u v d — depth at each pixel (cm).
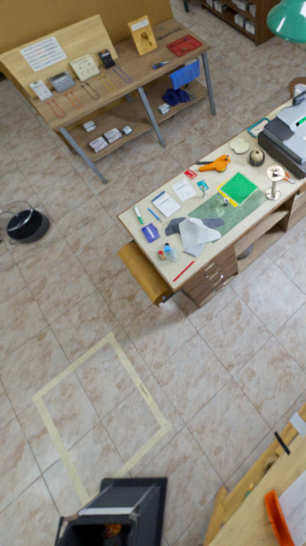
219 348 225.1
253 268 255.1
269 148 193.1
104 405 207.1
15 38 214.6
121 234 268.8
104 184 294.2
